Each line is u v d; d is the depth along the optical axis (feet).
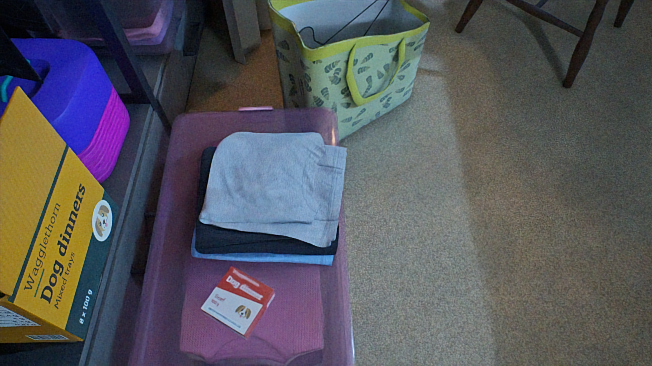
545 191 3.785
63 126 2.451
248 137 3.222
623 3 4.627
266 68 4.623
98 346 2.484
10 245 1.527
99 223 2.157
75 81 2.547
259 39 4.637
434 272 3.417
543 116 4.224
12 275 1.534
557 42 4.766
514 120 4.203
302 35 3.603
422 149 4.040
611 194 3.760
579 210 3.684
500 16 5.007
